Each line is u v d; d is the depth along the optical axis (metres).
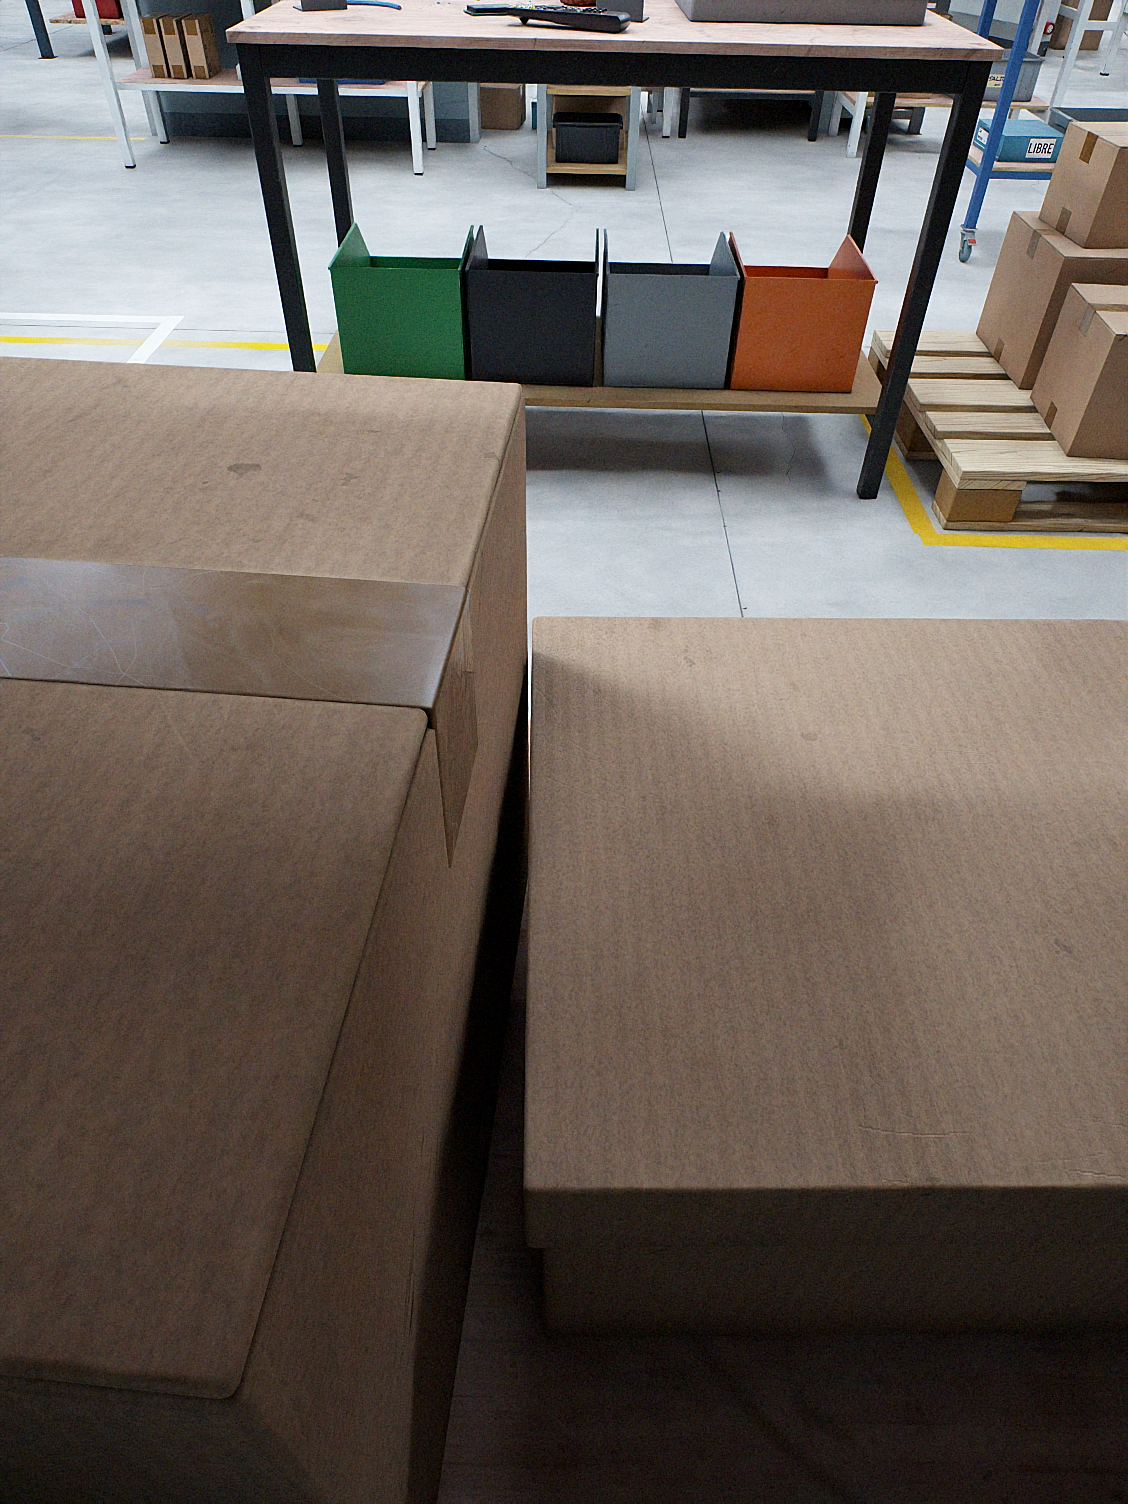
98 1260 0.126
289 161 4.389
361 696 0.209
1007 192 4.201
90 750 0.196
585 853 0.328
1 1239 0.128
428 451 0.293
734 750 0.367
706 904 0.313
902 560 2.025
